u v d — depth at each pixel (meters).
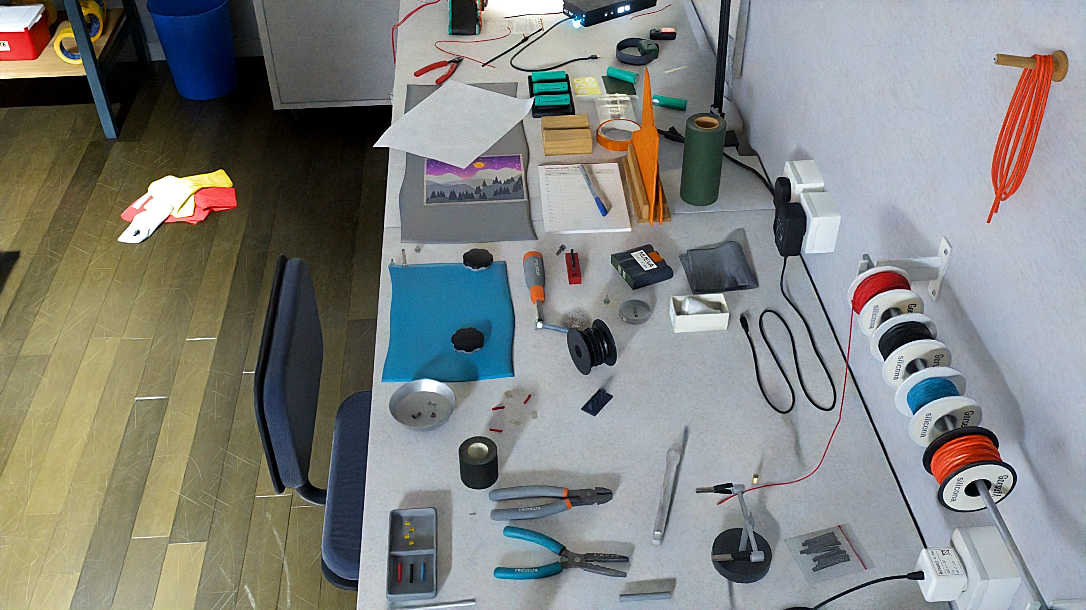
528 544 1.322
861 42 1.452
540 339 1.615
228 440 2.467
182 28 3.506
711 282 1.710
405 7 2.527
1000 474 0.972
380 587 1.275
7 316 2.816
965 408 1.033
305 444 1.579
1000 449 1.113
